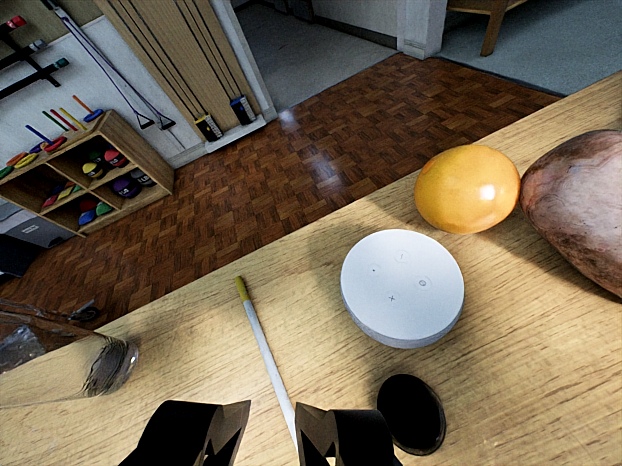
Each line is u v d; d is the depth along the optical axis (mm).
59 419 241
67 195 1721
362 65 2266
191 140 2057
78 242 1940
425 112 1548
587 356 153
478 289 195
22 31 1325
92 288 1534
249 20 5711
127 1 1348
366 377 183
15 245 1943
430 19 1756
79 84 1556
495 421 149
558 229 161
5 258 1845
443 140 1348
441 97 1590
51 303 1573
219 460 98
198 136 2053
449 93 1589
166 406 75
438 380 169
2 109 1516
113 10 1355
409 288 172
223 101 1890
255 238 1348
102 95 1636
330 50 2777
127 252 1649
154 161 1904
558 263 188
